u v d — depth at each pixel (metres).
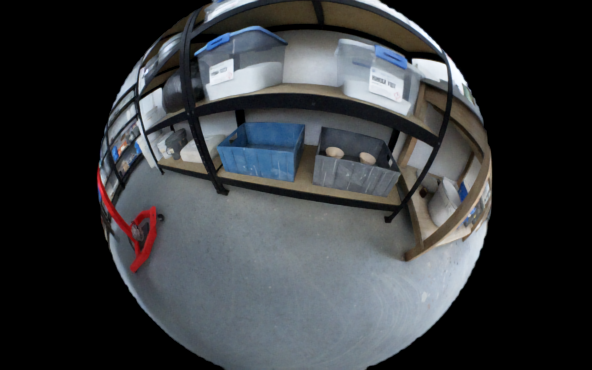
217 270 0.477
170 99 0.382
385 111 0.298
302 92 0.340
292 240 0.625
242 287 0.439
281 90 0.377
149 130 0.527
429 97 0.323
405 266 0.444
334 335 0.256
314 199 0.644
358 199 0.594
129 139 0.759
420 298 0.240
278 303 0.400
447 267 0.267
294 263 0.543
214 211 0.719
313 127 0.850
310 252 0.580
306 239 0.628
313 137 0.903
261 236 0.634
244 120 0.861
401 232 0.600
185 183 0.876
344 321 0.310
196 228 0.623
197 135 0.506
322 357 0.142
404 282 0.376
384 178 0.520
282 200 0.792
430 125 0.522
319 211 0.740
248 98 0.365
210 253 0.535
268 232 0.651
